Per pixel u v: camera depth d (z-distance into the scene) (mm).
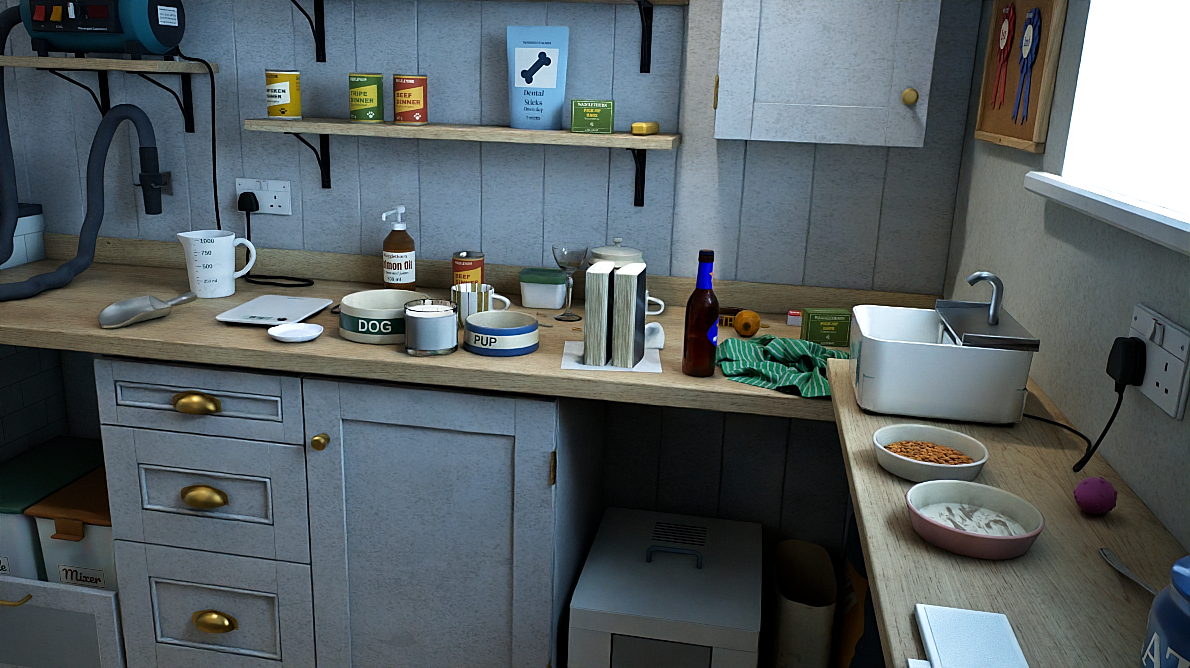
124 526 1945
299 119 2114
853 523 2069
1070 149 1320
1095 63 1286
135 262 2426
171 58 2206
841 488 2242
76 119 2369
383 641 1908
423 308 1776
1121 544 881
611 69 2094
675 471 2310
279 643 1949
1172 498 915
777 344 1718
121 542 1957
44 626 2053
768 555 2321
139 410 1865
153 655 2018
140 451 1890
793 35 1844
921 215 2050
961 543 840
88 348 1815
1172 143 1294
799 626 1935
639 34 2063
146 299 1950
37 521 2102
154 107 2321
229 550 1911
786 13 1836
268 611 1942
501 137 1965
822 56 1844
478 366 1685
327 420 1792
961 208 1971
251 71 2251
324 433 1799
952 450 1069
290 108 2089
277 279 2326
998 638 704
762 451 2255
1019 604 771
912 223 2058
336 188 2286
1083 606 772
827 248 2105
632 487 2343
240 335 1828
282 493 1853
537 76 2030
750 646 1782
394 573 1861
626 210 2168
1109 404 1091
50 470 2297
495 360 1724
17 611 2057
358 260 2309
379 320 1786
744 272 2154
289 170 2297
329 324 1930
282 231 2342
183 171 2351
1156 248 997
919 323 1348
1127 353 985
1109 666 692
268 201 2319
